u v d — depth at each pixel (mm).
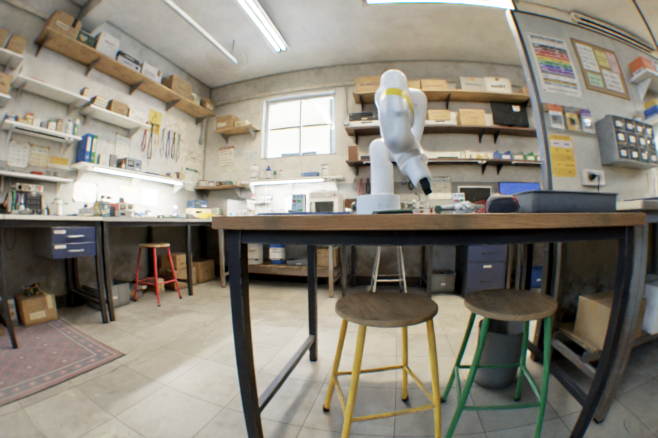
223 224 666
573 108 989
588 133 1002
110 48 1707
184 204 3366
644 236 457
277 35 2563
